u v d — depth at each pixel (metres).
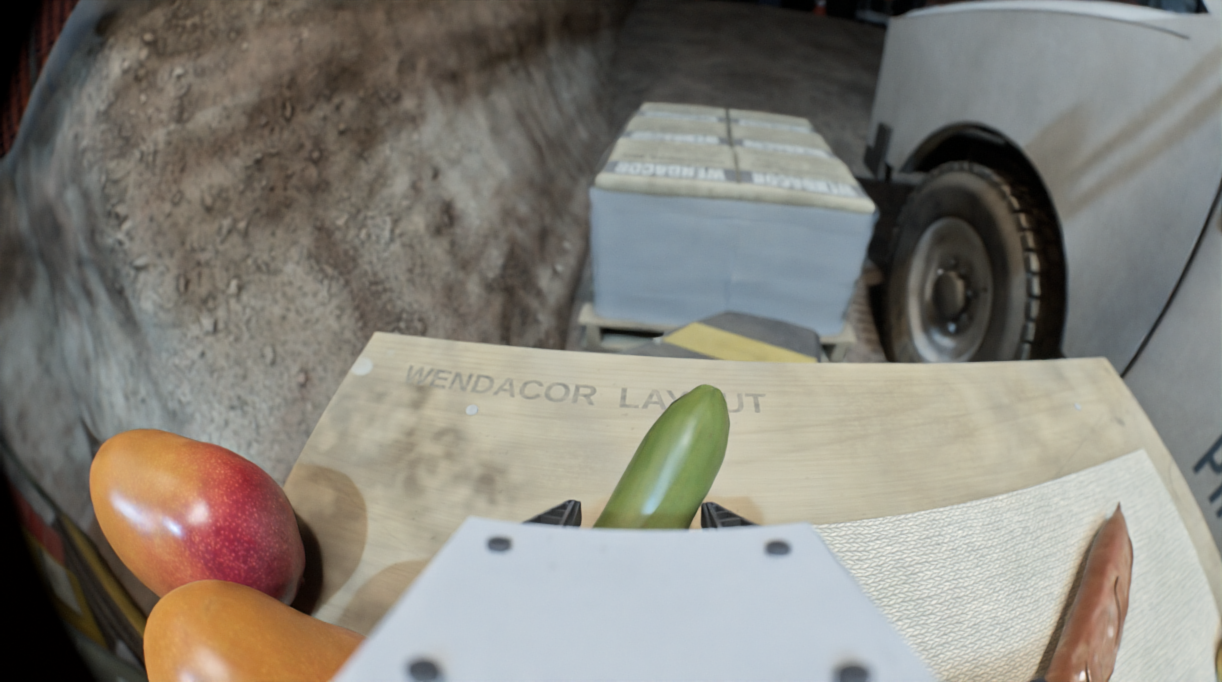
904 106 1.385
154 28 0.200
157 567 0.057
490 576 0.070
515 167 1.601
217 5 0.318
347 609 0.149
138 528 0.057
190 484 0.091
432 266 1.025
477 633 0.052
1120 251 0.530
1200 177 0.328
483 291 1.173
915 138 1.325
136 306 0.288
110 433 0.324
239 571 0.092
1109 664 0.095
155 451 0.086
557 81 2.393
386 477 0.227
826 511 0.242
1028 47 0.720
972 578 0.190
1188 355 0.358
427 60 1.072
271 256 0.561
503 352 0.334
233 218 0.463
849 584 0.071
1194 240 0.354
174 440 0.102
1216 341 0.301
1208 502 0.251
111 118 0.174
